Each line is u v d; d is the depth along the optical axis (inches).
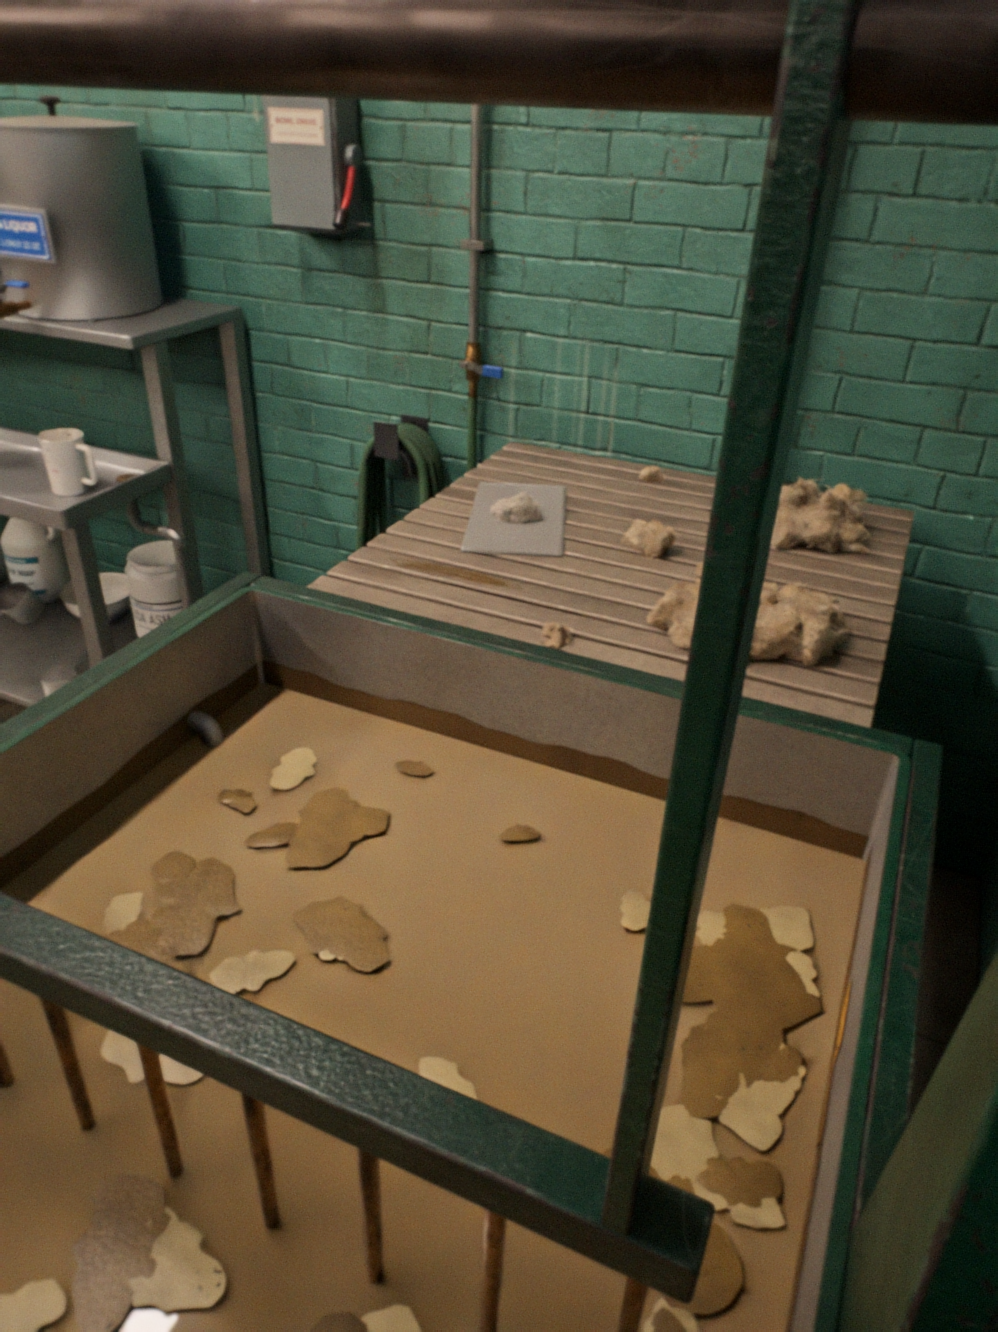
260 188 81.59
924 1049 68.56
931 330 65.62
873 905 32.14
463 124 72.15
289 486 95.50
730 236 68.11
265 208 82.28
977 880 83.45
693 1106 30.51
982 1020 14.41
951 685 76.77
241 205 83.10
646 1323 25.17
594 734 43.71
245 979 34.32
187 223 86.20
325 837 40.77
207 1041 22.68
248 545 98.35
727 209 67.38
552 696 43.69
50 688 89.89
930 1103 16.67
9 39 12.32
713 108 9.77
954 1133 14.32
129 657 42.61
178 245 87.69
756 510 11.02
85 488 79.94
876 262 65.09
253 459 93.84
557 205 72.06
